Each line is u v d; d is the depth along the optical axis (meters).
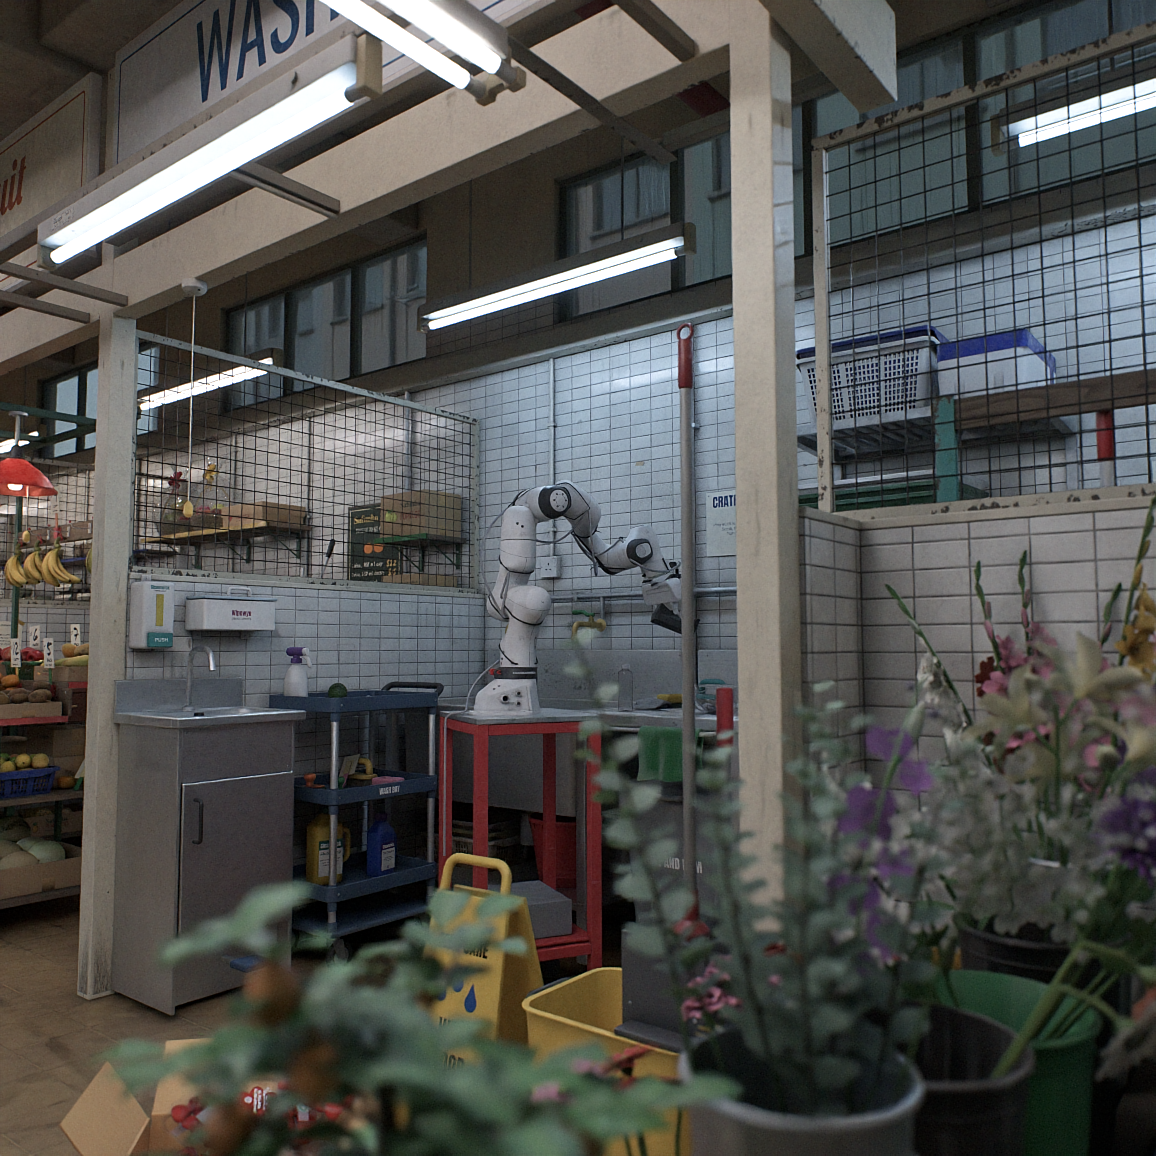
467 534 4.432
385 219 4.624
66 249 2.362
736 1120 0.648
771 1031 0.709
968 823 1.112
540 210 4.261
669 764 2.893
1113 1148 1.220
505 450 4.313
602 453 3.976
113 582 3.040
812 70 3.482
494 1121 0.387
